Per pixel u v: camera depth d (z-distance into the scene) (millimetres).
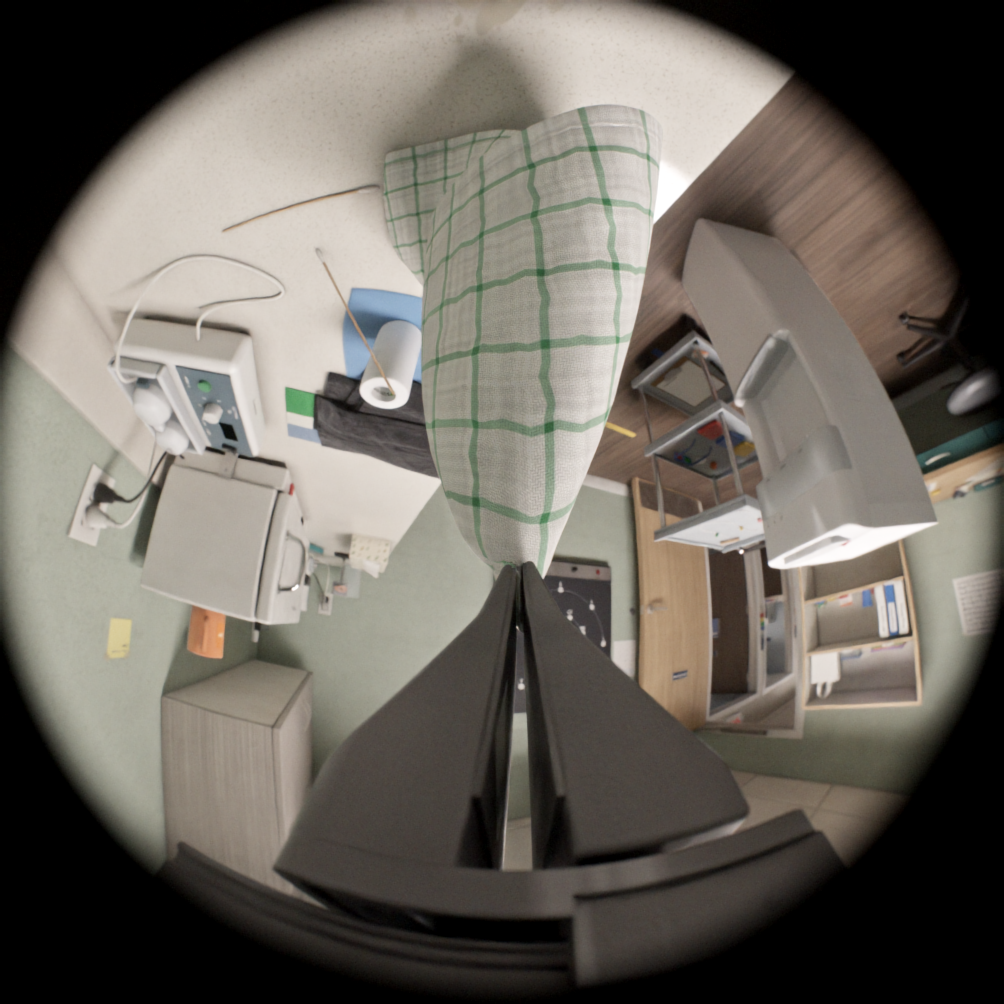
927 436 989
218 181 132
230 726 510
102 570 308
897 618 947
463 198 103
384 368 274
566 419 93
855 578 1377
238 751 493
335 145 134
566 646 58
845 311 868
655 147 71
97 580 294
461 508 105
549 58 88
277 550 530
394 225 190
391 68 91
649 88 95
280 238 197
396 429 434
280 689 915
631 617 2362
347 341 323
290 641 1475
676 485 2704
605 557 2439
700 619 2448
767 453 731
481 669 53
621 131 64
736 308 703
